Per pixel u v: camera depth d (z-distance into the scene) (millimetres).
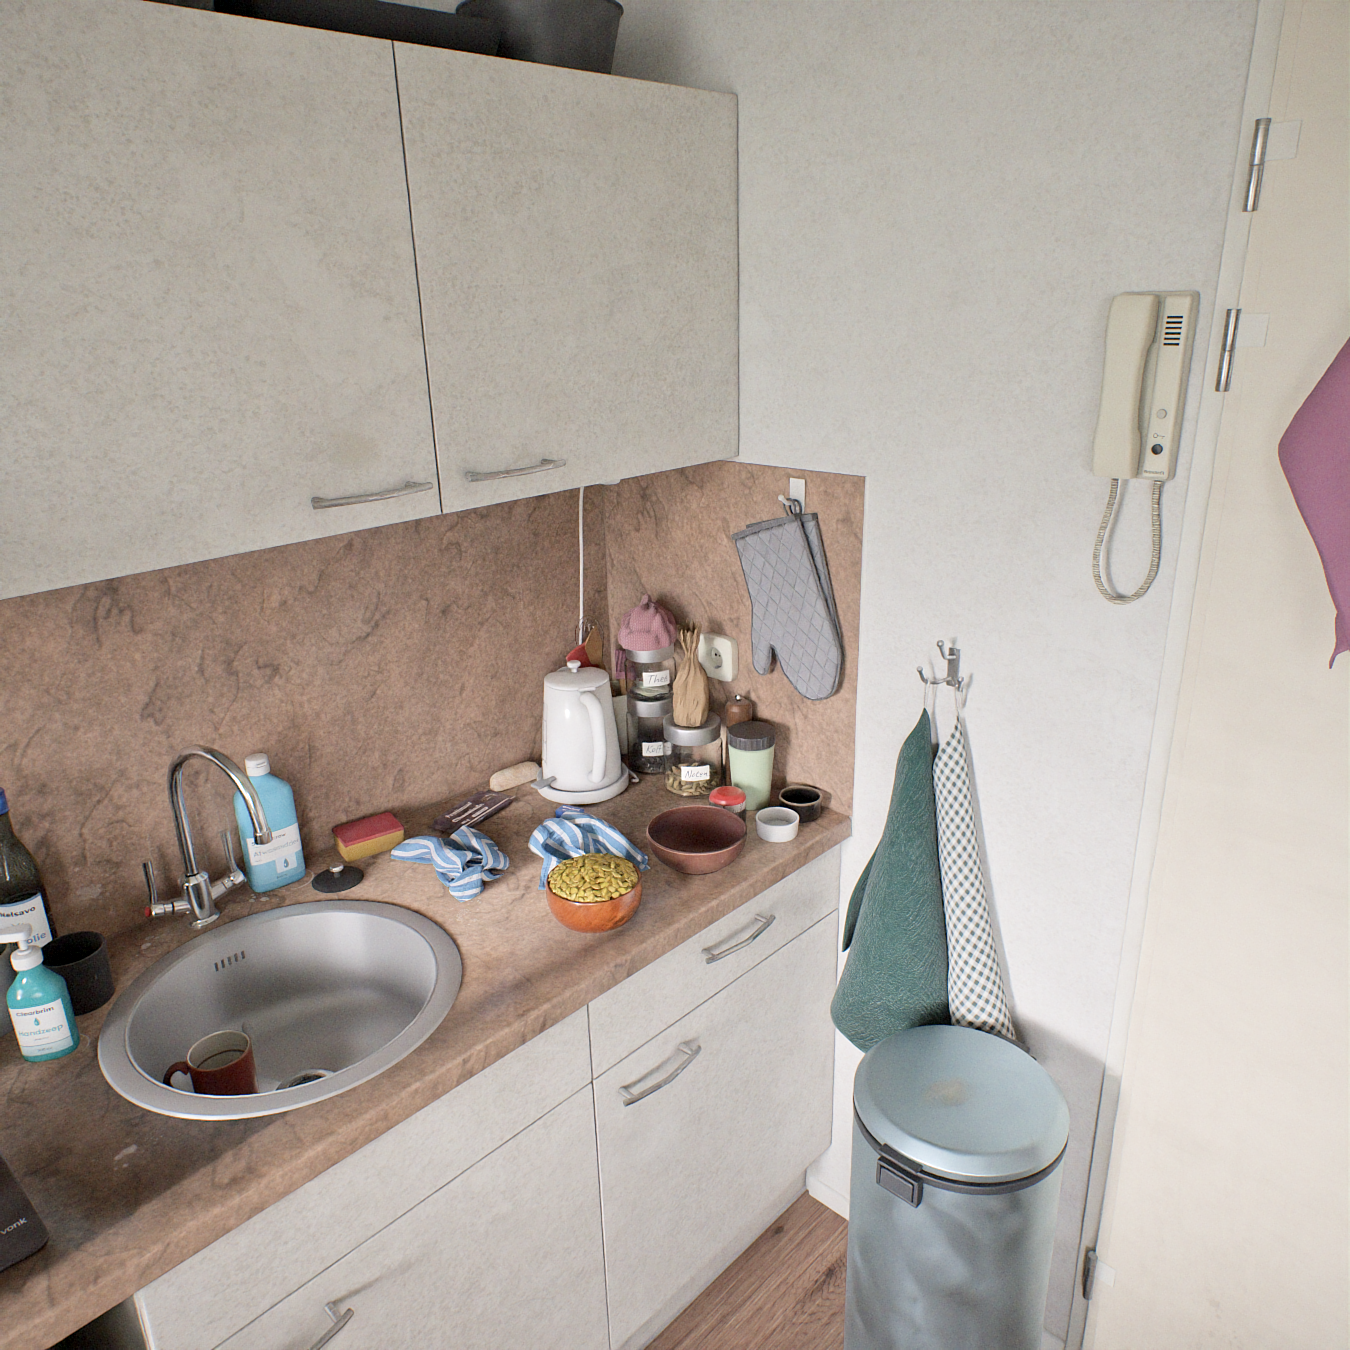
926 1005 1706
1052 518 1431
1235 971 1405
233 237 1114
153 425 1098
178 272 1083
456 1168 1340
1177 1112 1521
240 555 1545
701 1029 1669
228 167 1095
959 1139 1407
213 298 1113
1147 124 1225
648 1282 1721
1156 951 1476
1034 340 1383
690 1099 1691
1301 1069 1379
